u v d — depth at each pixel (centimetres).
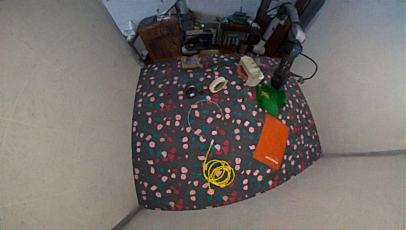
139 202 36.6
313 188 20.3
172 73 62.6
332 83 28.6
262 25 107.6
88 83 22.3
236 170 42.5
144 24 87.2
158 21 90.0
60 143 11.0
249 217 23.8
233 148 46.2
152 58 147.8
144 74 64.0
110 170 28.0
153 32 101.0
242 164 43.4
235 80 59.6
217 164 44.0
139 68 64.0
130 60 51.0
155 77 62.2
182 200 38.1
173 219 29.2
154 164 44.3
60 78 11.1
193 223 26.5
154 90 58.5
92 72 23.6
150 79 61.9
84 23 13.2
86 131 21.1
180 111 53.3
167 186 40.6
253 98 55.1
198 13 110.3
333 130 31.2
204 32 132.6
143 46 153.4
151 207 36.1
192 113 52.7
